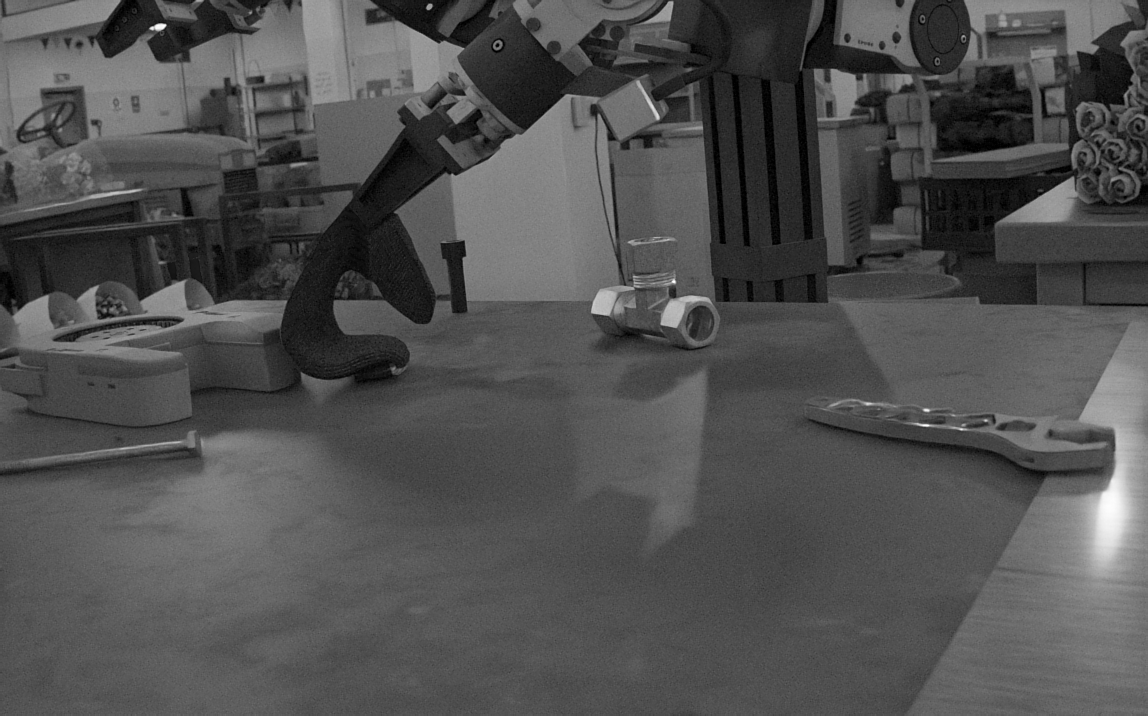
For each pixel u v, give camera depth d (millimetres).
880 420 488
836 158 5774
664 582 367
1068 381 553
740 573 368
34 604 386
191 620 365
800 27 697
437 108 637
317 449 555
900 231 5649
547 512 441
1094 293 1011
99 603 384
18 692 320
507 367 697
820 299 911
